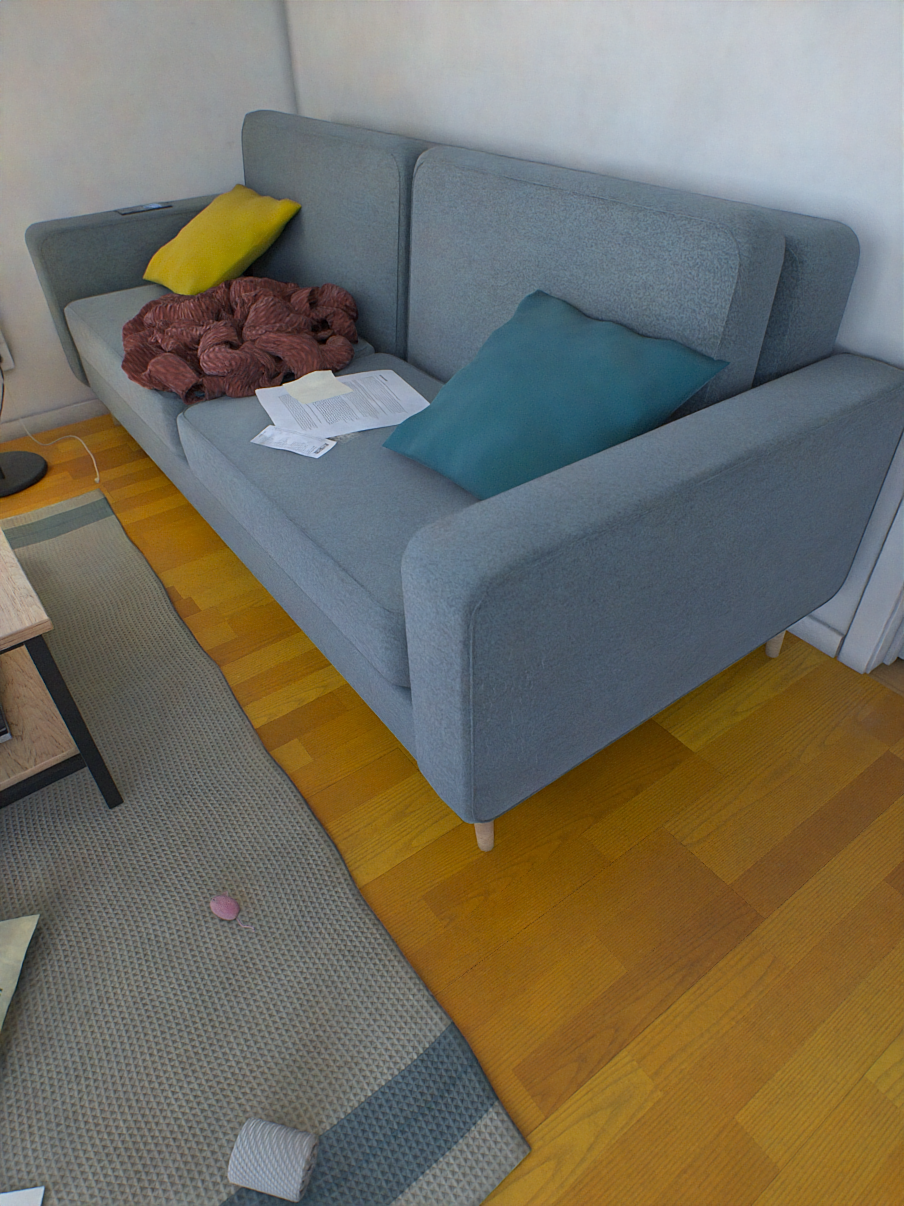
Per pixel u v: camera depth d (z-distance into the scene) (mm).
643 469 947
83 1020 1023
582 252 1259
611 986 1043
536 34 1544
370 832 1244
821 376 1150
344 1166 888
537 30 1538
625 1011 1017
